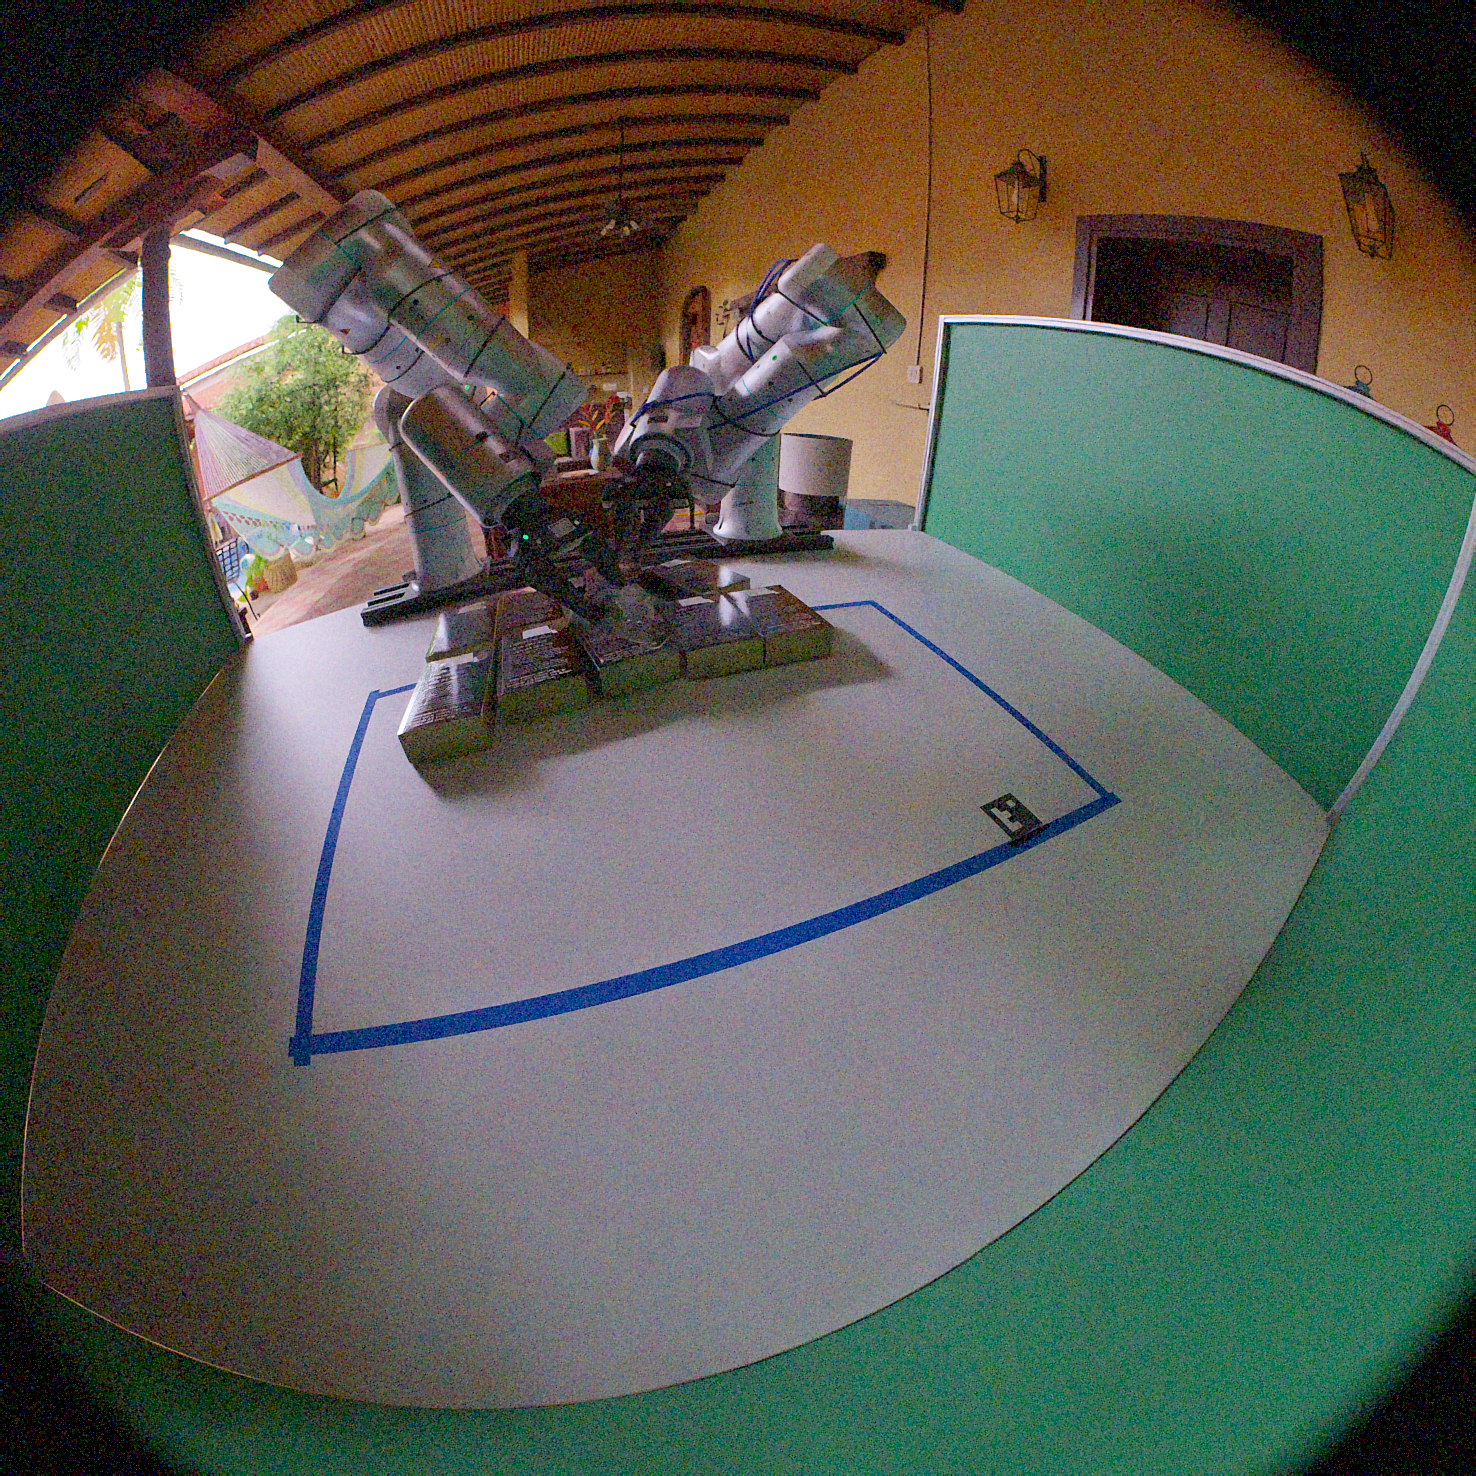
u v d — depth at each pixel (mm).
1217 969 331
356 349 448
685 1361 155
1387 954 95
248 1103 221
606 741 572
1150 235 829
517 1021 323
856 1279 196
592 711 616
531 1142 257
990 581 1066
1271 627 546
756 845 462
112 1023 209
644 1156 259
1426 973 56
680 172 3239
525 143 1837
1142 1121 236
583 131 1902
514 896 408
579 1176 244
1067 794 520
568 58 936
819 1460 52
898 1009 341
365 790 496
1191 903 393
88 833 327
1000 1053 307
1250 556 547
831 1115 282
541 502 528
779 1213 233
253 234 1245
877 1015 338
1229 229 523
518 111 1370
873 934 392
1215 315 955
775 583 957
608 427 4851
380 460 3724
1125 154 629
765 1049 319
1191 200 567
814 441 1417
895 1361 108
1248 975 318
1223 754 594
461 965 352
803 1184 247
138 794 452
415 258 333
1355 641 395
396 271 329
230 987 290
